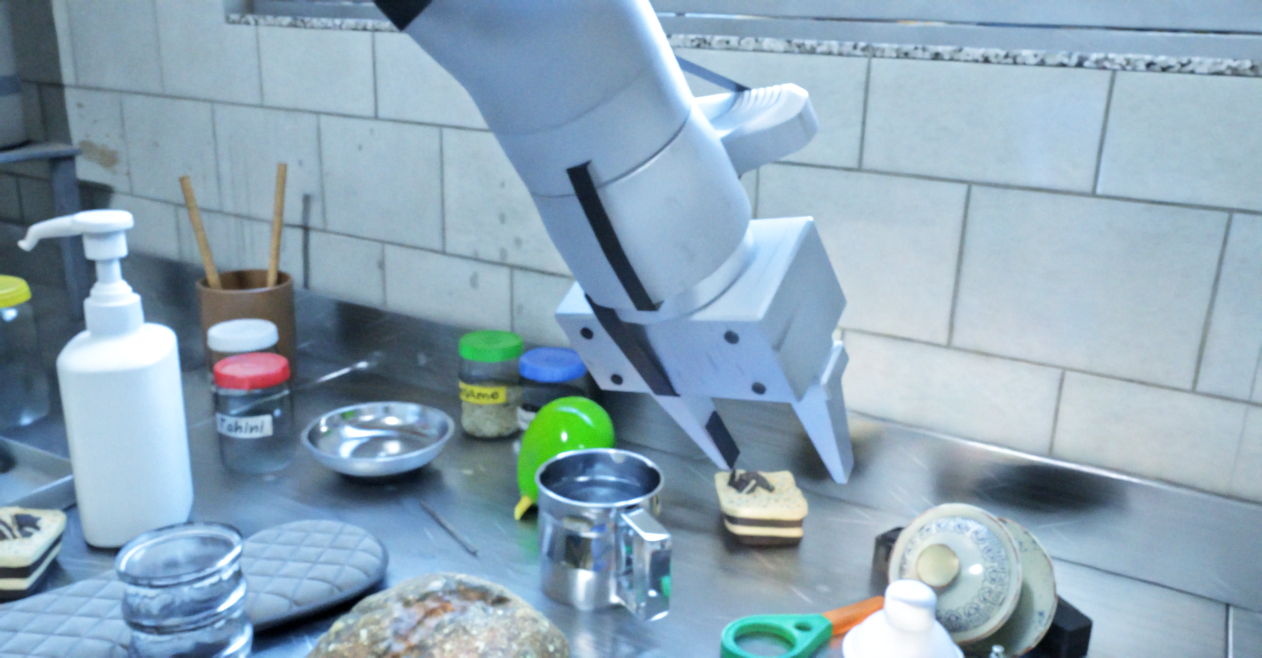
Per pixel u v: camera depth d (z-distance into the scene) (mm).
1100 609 816
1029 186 843
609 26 317
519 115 328
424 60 1138
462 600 659
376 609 642
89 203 1535
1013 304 873
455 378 1214
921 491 943
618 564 781
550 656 660
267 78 1273
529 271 1136
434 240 1196
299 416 1143
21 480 963
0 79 1303
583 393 1073
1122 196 809
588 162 334
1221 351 800
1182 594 842
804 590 828
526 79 318
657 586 735
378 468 953
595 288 377
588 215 346
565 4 316
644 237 352
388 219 1226
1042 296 859
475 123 1123
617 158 336
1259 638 783
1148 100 783
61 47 1475
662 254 357
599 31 315
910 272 912
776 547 895
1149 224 803
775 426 1006
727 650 726
